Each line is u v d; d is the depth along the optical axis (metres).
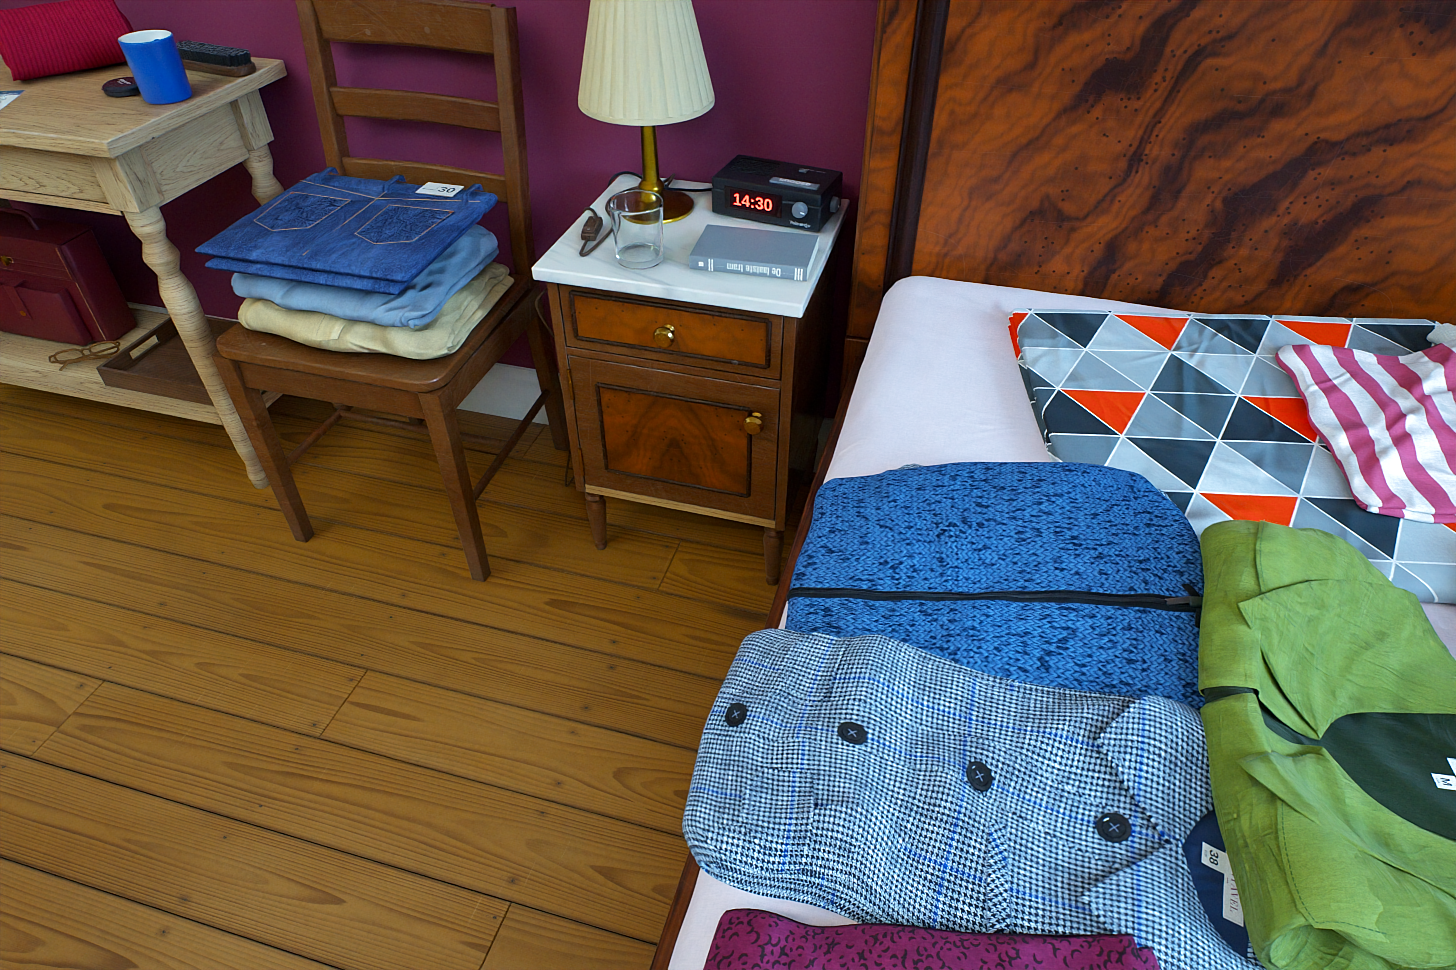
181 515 1.885
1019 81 1.203
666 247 1.434
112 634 1.646
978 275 1.387
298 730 1.493
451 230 1.478
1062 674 0.749
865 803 0.657
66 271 1.920
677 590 1.727
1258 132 1.164
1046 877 0.622
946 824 0.646
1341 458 0.970
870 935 0.601
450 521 1.871
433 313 1.448
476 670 1.585
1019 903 0.611
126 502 1.915
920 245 1.383
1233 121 1.164
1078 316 1.222
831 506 0.935
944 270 1.397
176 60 1.499
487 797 1.402
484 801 1.397
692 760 1.451
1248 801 0.622
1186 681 0.737
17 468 1.999
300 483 1.961
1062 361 1.141
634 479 1.637
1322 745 0.737
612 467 1.632
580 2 1.508
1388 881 0.577
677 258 1.405
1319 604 0.754
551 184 1.737
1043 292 1.330
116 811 1.384
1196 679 0.737
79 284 1.949
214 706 1.528
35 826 1.366
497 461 1.735
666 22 1.301
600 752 1.462
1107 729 0.674
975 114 1.244
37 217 2.169
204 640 1.635
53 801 1.397
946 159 1.292
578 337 1.464
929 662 0.744
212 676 1.575
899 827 0.651
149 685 1.561
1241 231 1.245
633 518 1.878
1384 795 0.707
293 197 1.562
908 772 0.681
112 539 1.833
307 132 1.813
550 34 1.556
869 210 1.370
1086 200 1.275
